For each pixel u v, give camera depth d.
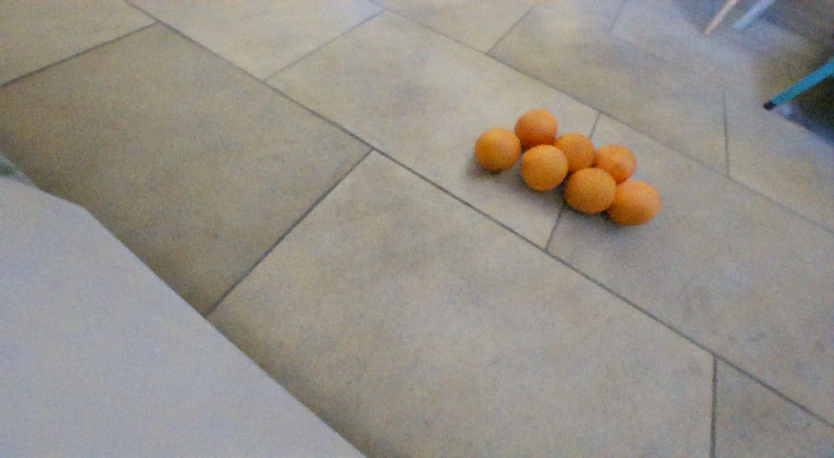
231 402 0.122
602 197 0.345
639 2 0.860
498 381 0.280
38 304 0.095
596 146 0.479
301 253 0.320
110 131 0.369
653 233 0.401
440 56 0.552
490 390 0.275
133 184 0.335
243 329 0.274
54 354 0.082
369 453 0.239
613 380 0.294
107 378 0.088
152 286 0.171
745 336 0.338
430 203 0.377
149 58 0.449
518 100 0.513
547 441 0.259
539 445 0.257
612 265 0.365
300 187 0.363
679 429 0.277
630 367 0.302
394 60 0.526
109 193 0.325
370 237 0.341
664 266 0.375
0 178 0.156
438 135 0.441
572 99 0.539
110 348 0.101
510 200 0.396
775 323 0.352
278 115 0.421
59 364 0.081
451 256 0.343
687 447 0.270
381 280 0.317
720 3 0.980
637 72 0.630
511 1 0.728
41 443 0.060
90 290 0.123
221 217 0.329
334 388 0.260
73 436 0.066
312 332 0.281
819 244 0.435
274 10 0.565
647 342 0.319
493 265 0.344
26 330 0.083
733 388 0.304
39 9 0.479
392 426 0.251
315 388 0.258
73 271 0.127
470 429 0.257
